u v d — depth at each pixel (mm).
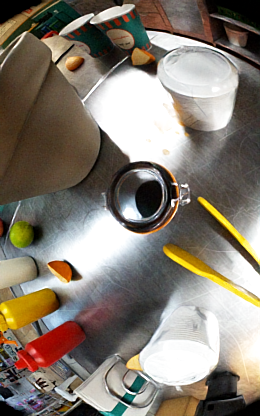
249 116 173
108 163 264
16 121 92
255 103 165
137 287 242
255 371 136
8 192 143
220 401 91
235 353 168
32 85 88
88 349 287
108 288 263
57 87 126
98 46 241
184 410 138
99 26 154
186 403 161
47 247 323
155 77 231
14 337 2264
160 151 230
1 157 98
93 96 283
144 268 238
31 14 1252
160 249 229
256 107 166
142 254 240
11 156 107
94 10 869
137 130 244
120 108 257
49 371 1929
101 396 152
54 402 1132
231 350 172
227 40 704
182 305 214
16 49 57
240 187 186
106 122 268
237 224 188
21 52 63
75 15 1504
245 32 482
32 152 133
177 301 217
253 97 165
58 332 247
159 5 553
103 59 279
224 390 119
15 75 70
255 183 177
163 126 227
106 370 214
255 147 174
